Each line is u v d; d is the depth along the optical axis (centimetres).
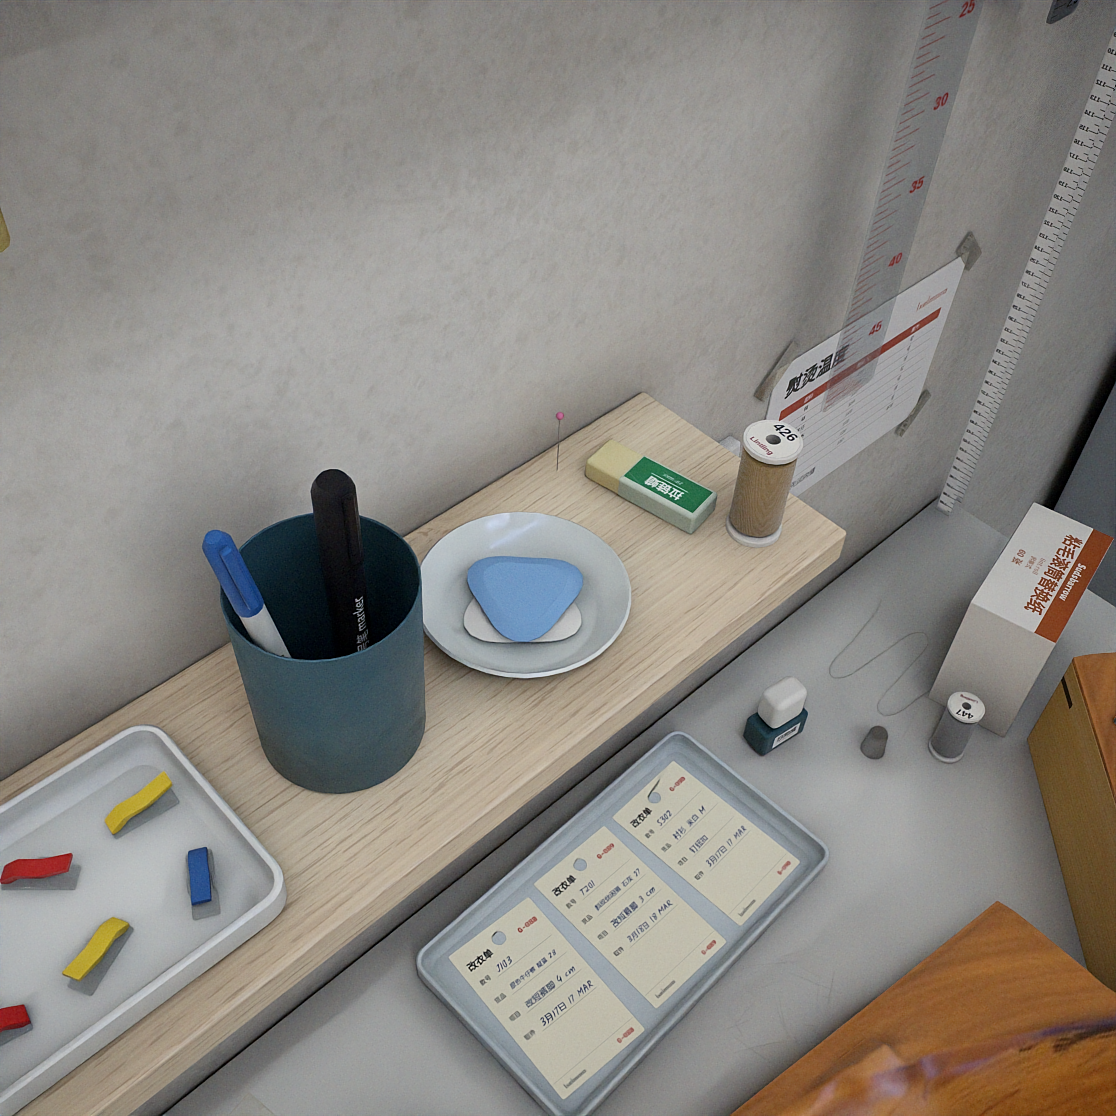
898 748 95.8
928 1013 70.1
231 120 39.0
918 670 101.0
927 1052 67.7
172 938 44.2
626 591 54.2
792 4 56.0
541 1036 79.4
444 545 55.8
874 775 94.0
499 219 50.5
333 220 44.4
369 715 45.3
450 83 44.5
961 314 92.7
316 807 48.5
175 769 48.7
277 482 50.3
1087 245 103.8
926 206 77.8
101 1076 41.3
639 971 82.5
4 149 34.5
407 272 48.6
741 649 101.5
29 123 34.6
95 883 45.6
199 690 52.0
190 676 52.5
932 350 92.4
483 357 55.1
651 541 58.7
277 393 47.4
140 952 43.9
